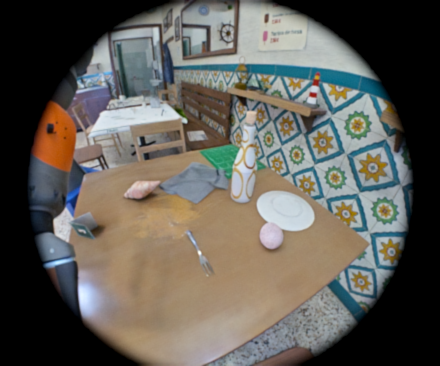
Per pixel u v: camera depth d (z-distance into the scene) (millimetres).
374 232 697
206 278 371
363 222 741
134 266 385
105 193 601
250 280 369
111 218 504
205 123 2244
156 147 1218
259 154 1383
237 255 419
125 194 571
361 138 668
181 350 259
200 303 328
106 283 346
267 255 420
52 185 200
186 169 715
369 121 616
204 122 2332
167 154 2522
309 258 412
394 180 578
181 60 2585
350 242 448
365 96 597
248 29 1079
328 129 802
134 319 294
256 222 509
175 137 2386
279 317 306
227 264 400
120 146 2759
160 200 579
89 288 331
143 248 426
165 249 427
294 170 1085
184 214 527
